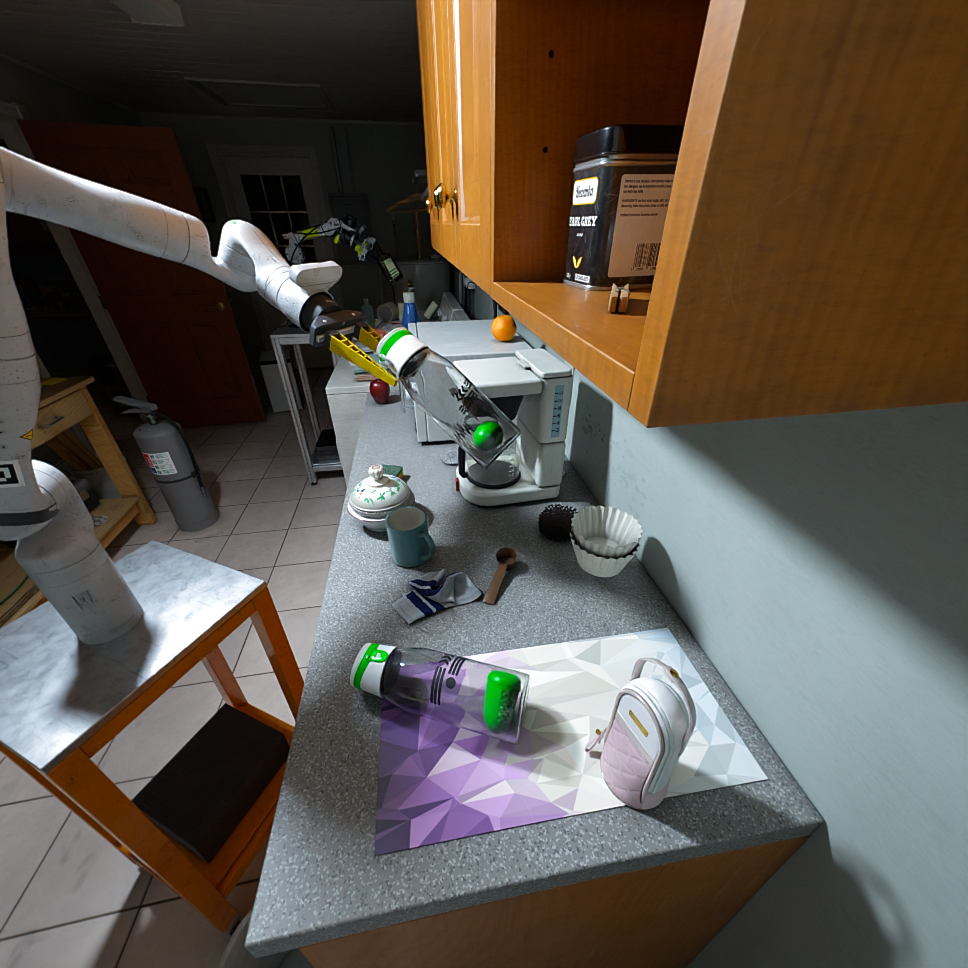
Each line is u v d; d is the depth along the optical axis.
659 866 0.478
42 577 0.663
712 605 0.636
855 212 0.140
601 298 0.348
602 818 0.481
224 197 4.075
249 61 2.530
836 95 0.122
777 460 0.496
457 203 0.691
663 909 0.576
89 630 0.731
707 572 0.640
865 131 0.128
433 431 1.260
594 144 0.346
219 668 1.197
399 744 0.548
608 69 0.381
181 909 1.089
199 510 2.360
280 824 0.480
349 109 3.559
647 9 0.366
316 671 0.639
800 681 0.495
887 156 0.133
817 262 0.147
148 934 1.055
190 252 0.629
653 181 0.349
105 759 1.388
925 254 0.151
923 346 0.171
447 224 0.879
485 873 0.442
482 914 0.468
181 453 2.201
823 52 0.117
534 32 0.361
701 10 0.372
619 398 0.192
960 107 0.129
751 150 0.126
